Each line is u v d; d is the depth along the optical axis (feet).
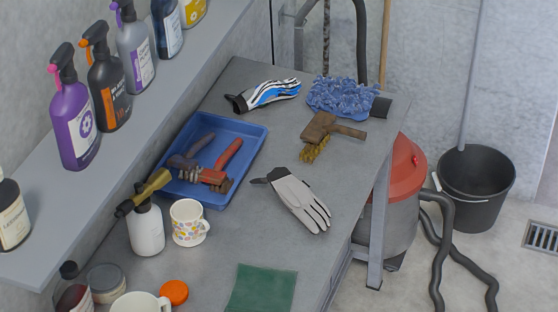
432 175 12.289
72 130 6.696
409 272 12.068
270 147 9.424
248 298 8.087
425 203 12.901
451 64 11.851
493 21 11.226
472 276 12.016
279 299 8.076
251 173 9.171
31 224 6.624
